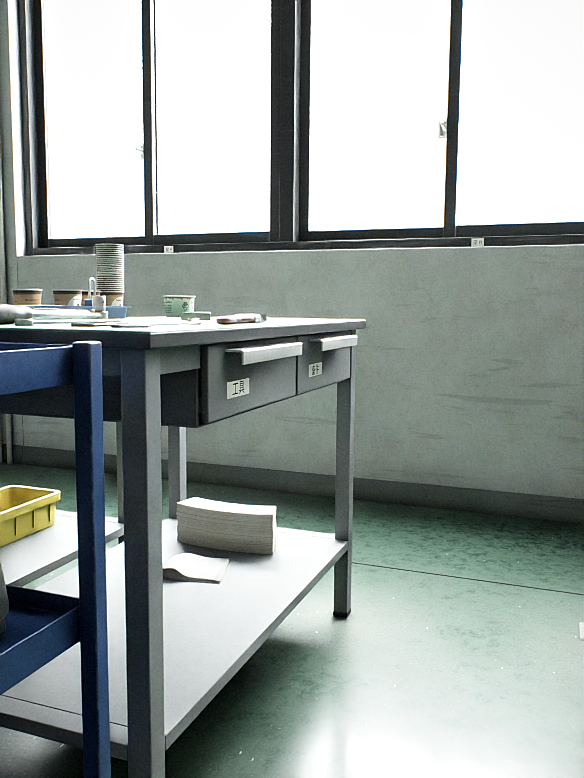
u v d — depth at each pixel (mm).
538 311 2836
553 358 2835
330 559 1806
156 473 999
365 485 3164
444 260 2945
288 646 1807
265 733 1438
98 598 859
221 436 3396
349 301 3106
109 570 1716
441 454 3033
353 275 3088
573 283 2780
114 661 1278
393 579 2258
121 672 1240
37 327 1016
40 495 2152
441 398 3008
